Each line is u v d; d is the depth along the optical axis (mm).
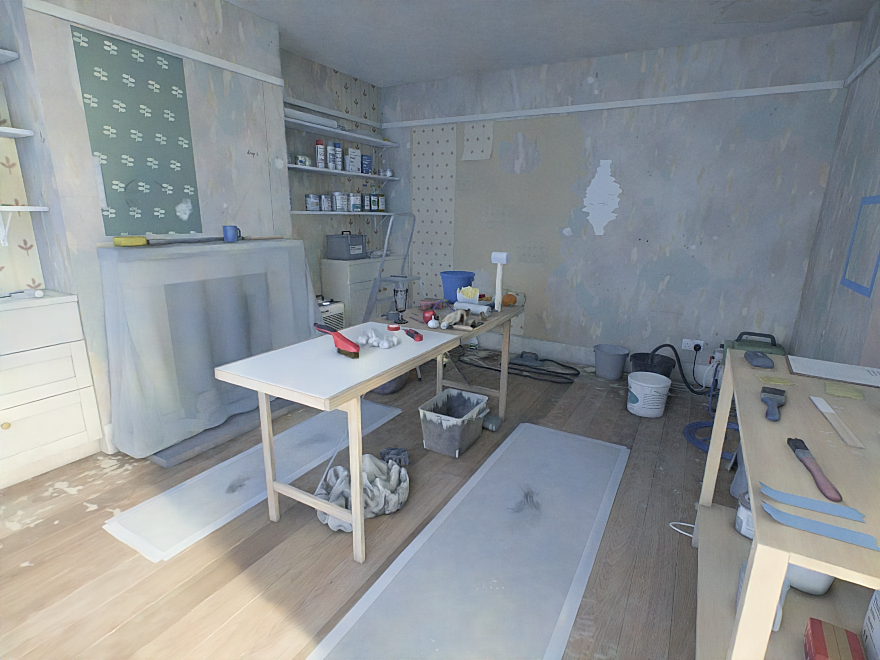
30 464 2246
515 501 2135
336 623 1490
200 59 2598
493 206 4213
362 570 1713
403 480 2249
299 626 1477
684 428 2887
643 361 3589
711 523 1703
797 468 879
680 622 1517
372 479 2109
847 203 2497
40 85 2027
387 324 2365
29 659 1353
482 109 4069
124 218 2393
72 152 2161
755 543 688
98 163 2257
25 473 2234
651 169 3524
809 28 2920
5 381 2077
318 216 4054
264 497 2134
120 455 2474
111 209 2335
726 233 3375
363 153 4452
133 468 2353
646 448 2655
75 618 1491
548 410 3146
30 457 2193
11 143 2229
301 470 2356
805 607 1342
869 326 1914
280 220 3271
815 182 3067
